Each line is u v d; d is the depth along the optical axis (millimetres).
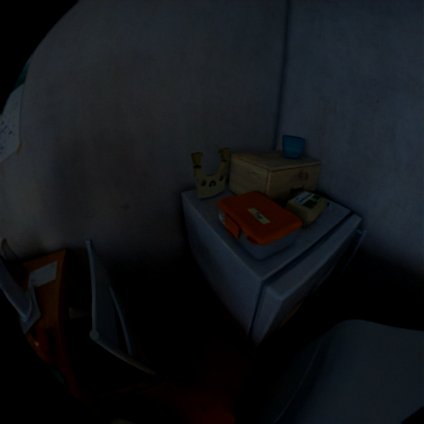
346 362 138
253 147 842
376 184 555
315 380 138
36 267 178
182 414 237
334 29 410
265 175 517
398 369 84
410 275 457
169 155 582
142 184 552
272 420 93
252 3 390
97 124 340
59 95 169
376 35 290
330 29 424
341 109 580
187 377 450
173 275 832
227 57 521
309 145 765
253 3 392
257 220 396
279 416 97
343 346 171
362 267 664
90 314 475
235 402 388
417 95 300
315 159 761
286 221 402
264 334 406
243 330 542
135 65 328
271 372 450
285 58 682
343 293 772
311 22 464
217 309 777
